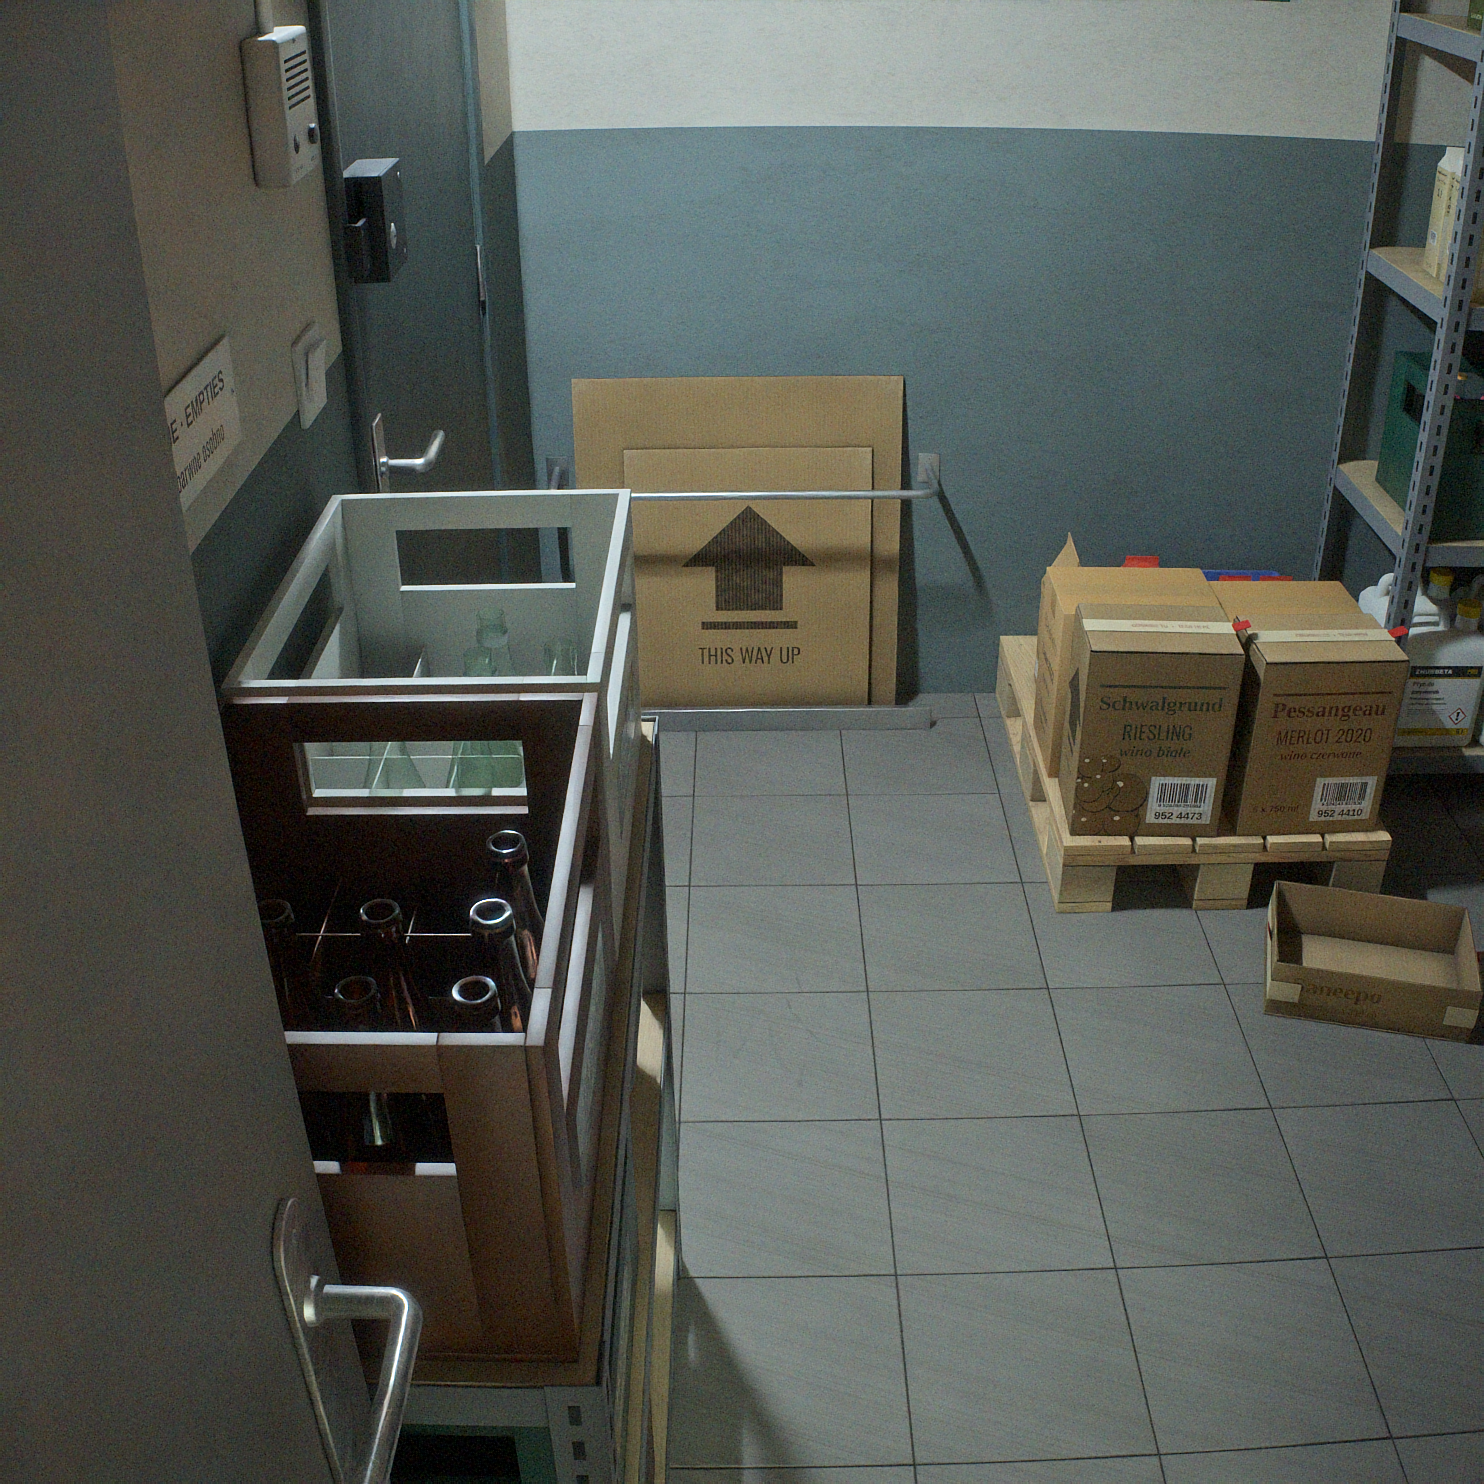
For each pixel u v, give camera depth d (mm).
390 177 1696
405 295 2016
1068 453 3240
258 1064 732
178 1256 615
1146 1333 2026
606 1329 1049
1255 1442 1871
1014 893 2878
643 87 2874
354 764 1452
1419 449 2780
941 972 2687
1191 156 2933
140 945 588
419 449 2117
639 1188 1638
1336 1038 2518
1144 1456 1863
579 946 1110
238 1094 701
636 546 3275
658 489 3230
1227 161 2937
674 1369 1993
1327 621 2721
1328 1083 2427
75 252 523
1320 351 3125
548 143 2925
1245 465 3251
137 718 589
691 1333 2043
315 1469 797
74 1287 513
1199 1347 2002
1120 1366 1981
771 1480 1848
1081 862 2770
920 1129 2367
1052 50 2837
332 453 1649
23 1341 472
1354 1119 2356
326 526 1509
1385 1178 2248
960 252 3033
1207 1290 2084
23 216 480
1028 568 3370
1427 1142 2307
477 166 2487
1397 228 2995
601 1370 998
